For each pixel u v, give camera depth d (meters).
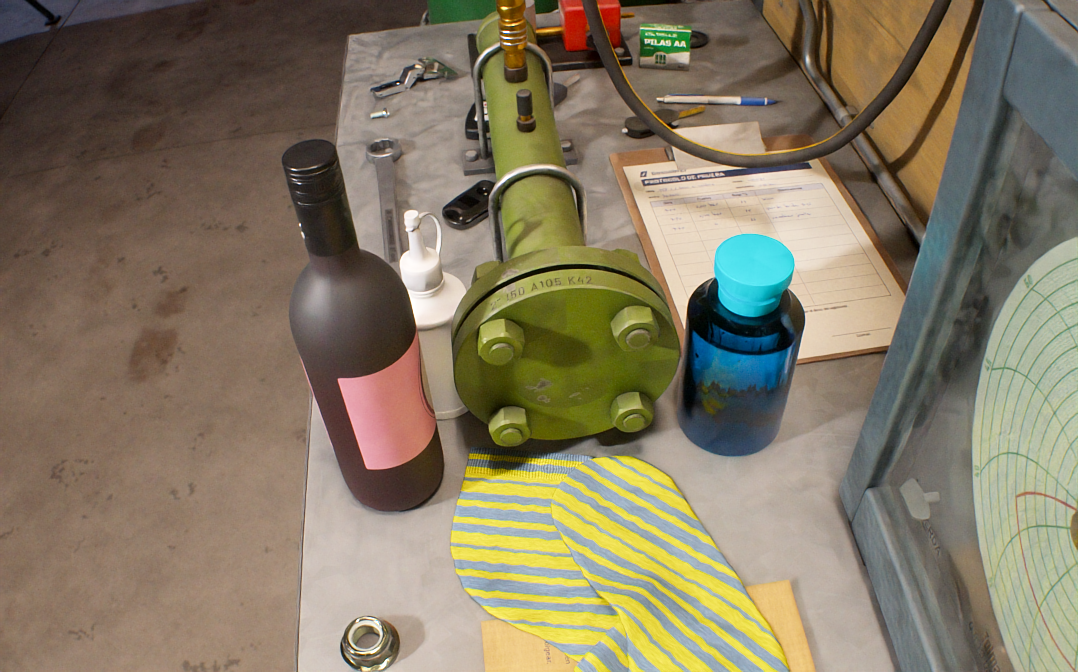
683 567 0.604
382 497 0.630
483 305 0.567
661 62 1.071
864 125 0.716
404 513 0.653
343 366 0.529
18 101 2.983
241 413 1.863
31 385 1.957
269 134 2.630
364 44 1.174
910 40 0.769
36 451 1.816
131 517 1.687
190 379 1.941
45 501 1.721
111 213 2.412
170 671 1.454
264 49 3.043
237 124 2.689
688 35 1.037
